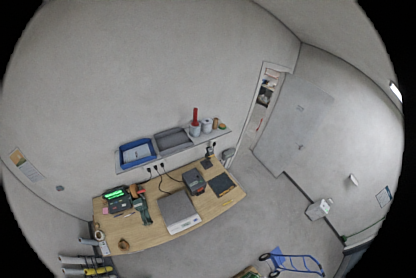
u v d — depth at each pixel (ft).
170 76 2.216
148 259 3.153
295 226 4.202
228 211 5.524
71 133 1.569
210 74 2.664
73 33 0.665
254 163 8.102
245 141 9.871
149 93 2.206
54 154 1.395
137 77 1.872
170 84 2.330
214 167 4.547
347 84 2.252
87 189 2.559
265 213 5.250
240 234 4.470
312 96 3.765
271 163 7.228
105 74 1.488
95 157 2.247
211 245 4.083
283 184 6.629
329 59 2.650
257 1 1.556
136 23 1.225
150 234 2.477
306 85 3.870
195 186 3.372
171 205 3.127
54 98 1.001
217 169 4.480
